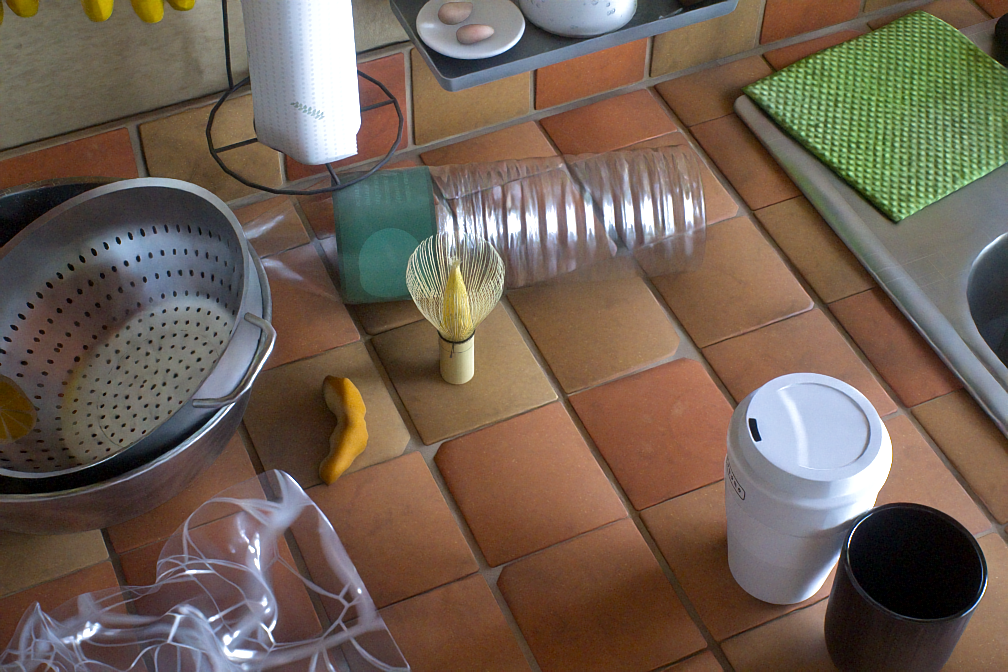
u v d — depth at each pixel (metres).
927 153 1.171
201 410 0.869
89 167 1.057
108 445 0.964
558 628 0.906
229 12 1.030
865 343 1.054
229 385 0.881
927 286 1.086
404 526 0.952
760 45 1.265
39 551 0.938
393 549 0.940
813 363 1.041
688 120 1.204
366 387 1.024
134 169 1.075
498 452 0.989
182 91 1.061
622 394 1.022
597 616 0.911
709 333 1.059
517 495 0.968
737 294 1.083
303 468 0.980
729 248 1.113
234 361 0.879
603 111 1.212
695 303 1.077
